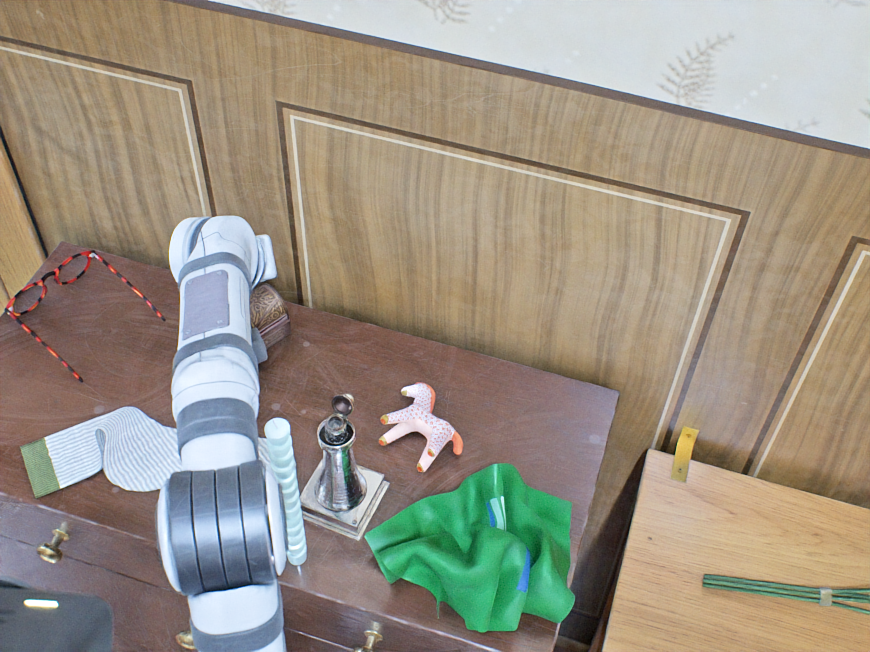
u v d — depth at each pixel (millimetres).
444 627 1080
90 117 1248
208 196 1288
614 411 1271
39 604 410
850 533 1285
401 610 1091
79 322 1329
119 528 1140
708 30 916
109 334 1318
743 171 1015
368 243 1261
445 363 1309
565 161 1074
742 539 1274
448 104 1066
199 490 583
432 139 1108
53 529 1224
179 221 1342
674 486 1320
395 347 1323
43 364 1283
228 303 724
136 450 1202
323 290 1356
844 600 1183
